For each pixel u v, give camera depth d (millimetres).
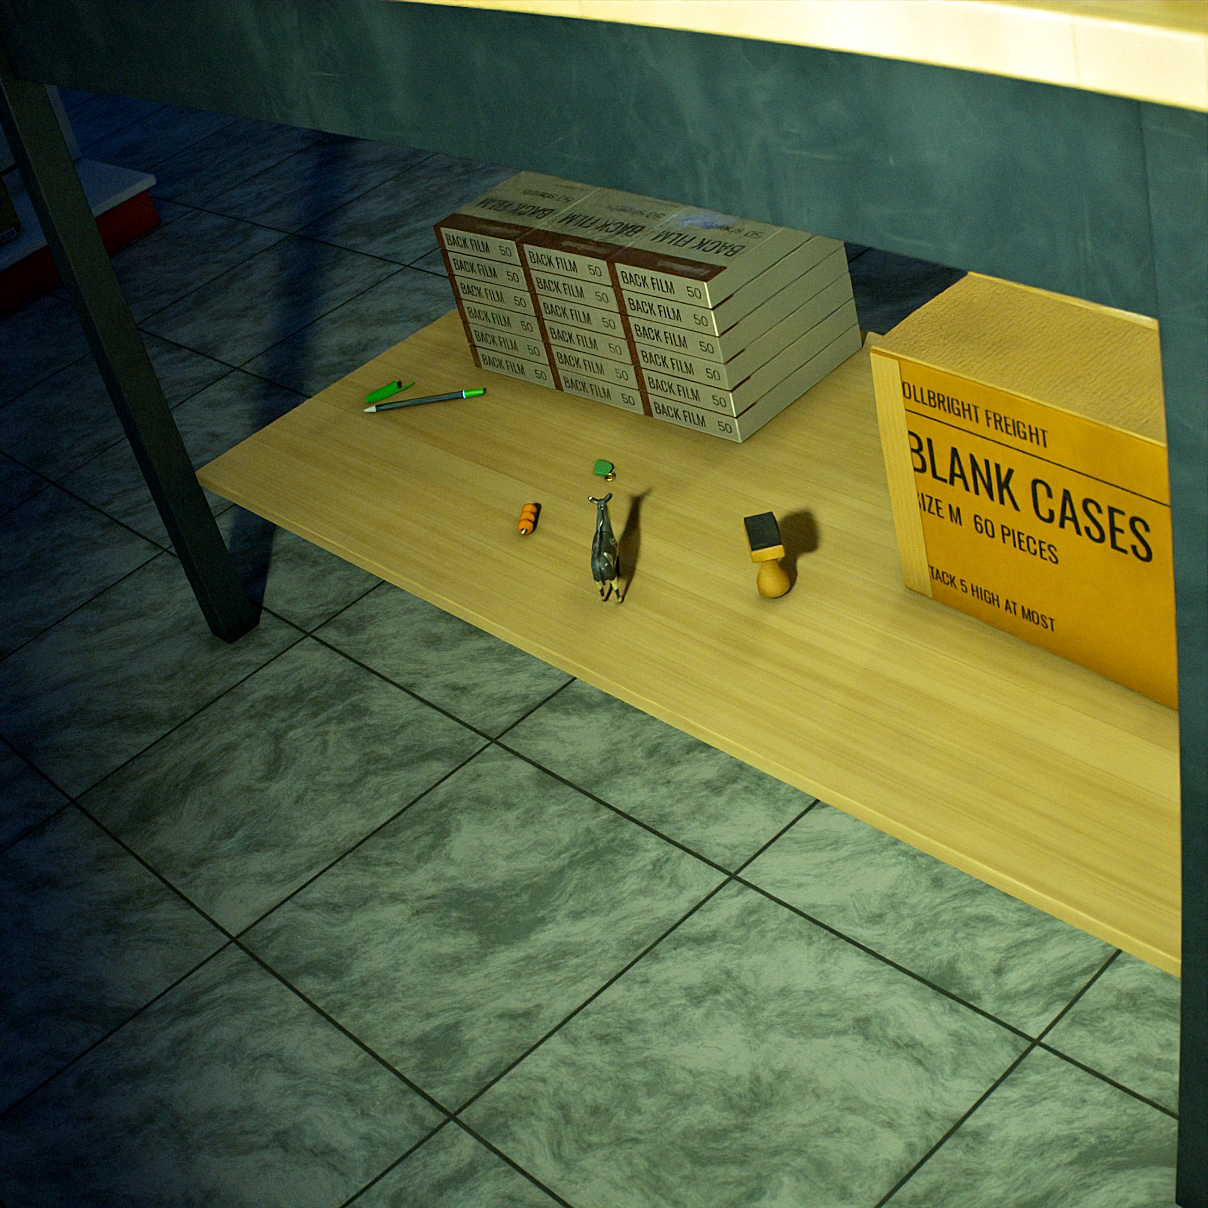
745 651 1483
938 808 1286
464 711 1862
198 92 1388
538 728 1813
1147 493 1205
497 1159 1389
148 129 3742
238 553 2219
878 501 1610
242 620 2060
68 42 1519
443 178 3068
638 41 969
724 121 956
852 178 909
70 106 4070
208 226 3161
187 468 1945
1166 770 1259
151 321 2875
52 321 2989
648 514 1678
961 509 1381
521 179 1938
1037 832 1243
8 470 2568
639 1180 1342
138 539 2308
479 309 1920
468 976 1559
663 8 870
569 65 1026
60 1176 1463
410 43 1132
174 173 3453
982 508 1360
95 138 3796
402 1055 1501
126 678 2056
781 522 1618
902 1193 1276
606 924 1573
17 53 1619
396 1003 1552
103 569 2268
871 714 1384
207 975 1630
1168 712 1306
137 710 1999
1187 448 818
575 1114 1409
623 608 1569
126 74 1467
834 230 943
